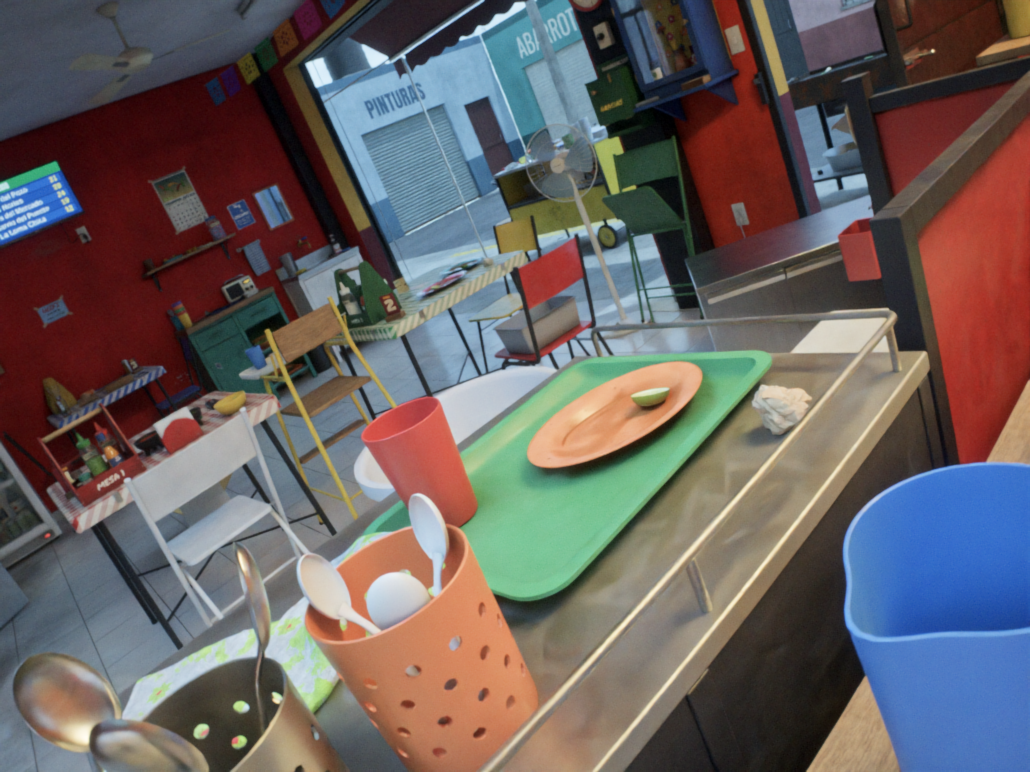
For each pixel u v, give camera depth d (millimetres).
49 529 4760
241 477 4422
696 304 3930
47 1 3154
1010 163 869
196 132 5839
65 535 4839
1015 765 269
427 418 639
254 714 400
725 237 3702
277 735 324
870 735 434
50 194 5064
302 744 339
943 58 1979
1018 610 349
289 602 681
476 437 875
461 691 383
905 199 661
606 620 485
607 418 759
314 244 6534
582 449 717
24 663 337
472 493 691
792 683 505
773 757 494
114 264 5482
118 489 2282
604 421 755
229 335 5692
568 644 478
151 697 602
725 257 2648
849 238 1436
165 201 5706
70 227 5272
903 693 274
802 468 553
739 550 496
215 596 3025
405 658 366
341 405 5015
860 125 1331
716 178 3557
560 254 2654
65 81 4401
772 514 517
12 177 4900
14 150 5003
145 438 2600
